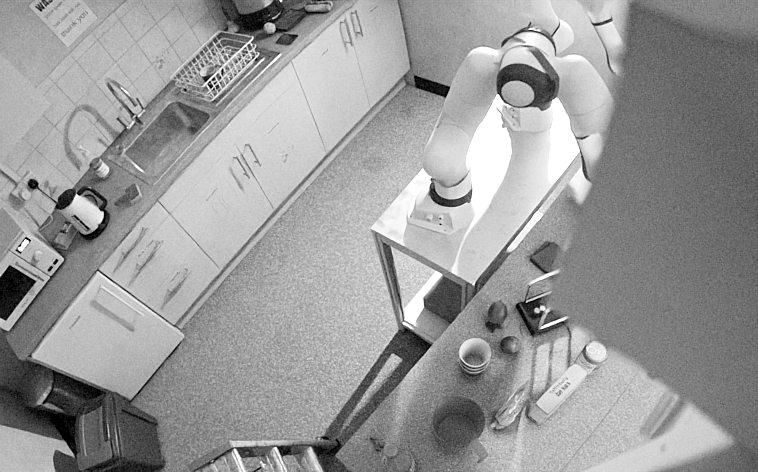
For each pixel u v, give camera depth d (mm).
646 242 152
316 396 2391
